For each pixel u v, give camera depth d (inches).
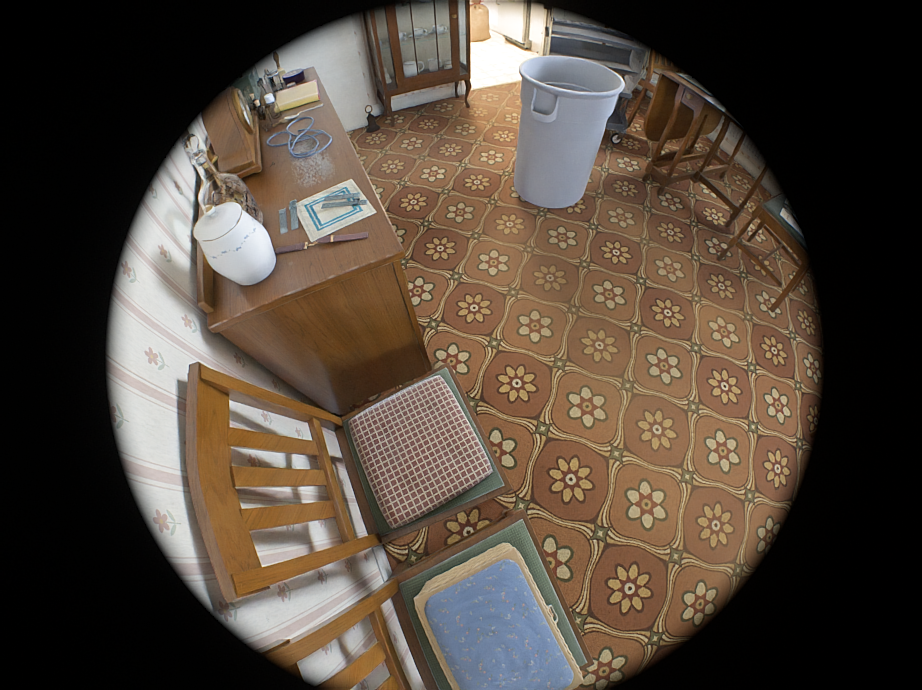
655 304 62.85
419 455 32.25
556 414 53.38
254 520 18.48
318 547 28.28
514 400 54.64
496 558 24.43
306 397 42.69
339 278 25.78
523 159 68.78
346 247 26.65
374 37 70.53
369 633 28.96
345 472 45.49
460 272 67.41
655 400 53.95
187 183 28.00
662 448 50.26
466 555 29.34
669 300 63.25
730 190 80.63
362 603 22.06
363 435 33.29
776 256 69.33
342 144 34.22
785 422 50.89
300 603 21.32
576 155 62.59
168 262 21.79
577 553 44.02
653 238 71.16
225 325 24.12
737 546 42.52
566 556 43.91
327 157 33.12
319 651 19.94
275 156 34.01
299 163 32.93
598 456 50.14
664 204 76.73
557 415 53.30
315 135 35.52
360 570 34.85
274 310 25.87
